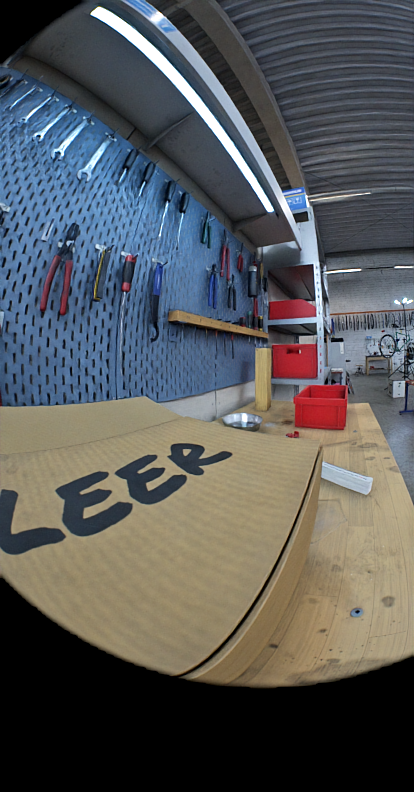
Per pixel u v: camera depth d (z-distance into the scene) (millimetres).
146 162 437
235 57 1103
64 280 257
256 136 3362
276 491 96
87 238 316
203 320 663
